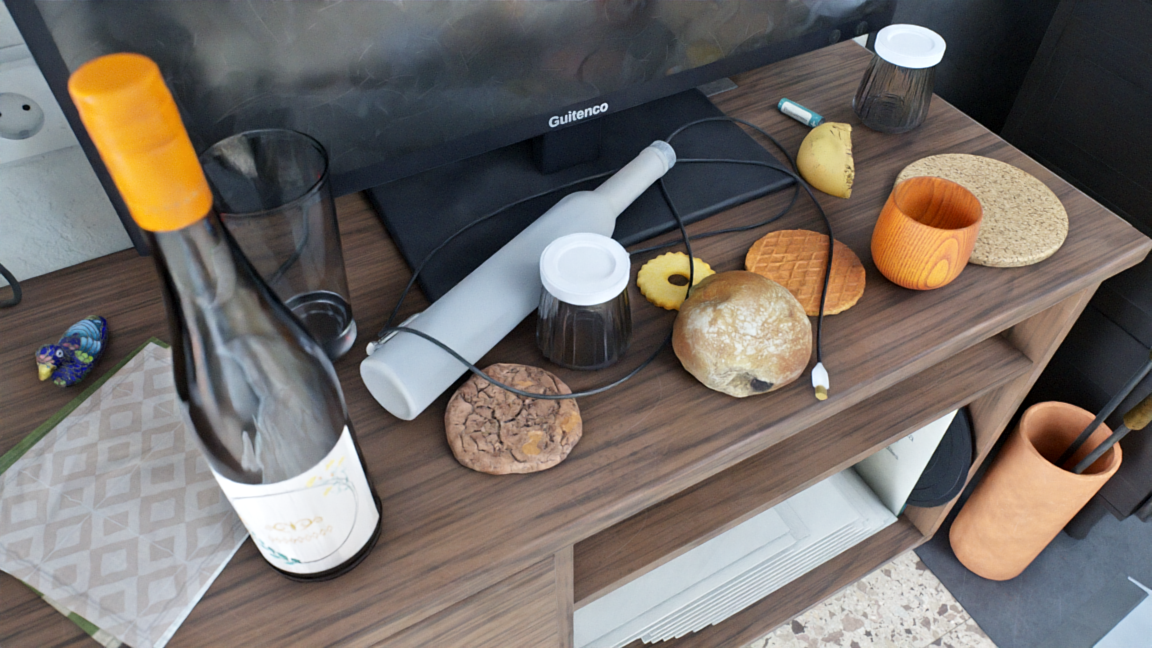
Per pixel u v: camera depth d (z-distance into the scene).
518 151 0.784
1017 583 1.253
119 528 0.523
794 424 0.593
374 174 0.652
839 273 0.681
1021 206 0.734
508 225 0.711
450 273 0.670
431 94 0.628
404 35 0.585
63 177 0.655
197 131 0.558
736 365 0.578
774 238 0.708
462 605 0.525
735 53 0.756
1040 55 1.036
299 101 0.580
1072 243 0.716
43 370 0.572
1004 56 1.185
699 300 0.607
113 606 0.489
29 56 0.585
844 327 0.648
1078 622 1.210
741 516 0.739
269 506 0.428
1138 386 1.072
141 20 0.496
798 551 1.017
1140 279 1.018
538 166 0.761
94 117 0.282
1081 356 1.134
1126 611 1.217
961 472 1.000
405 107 0.624
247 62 0.544
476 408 0.580
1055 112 1.041
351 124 0.612
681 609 0.951
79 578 0.500
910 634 1.204
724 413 0.591
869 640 1.197
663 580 0.954
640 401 0.598
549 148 0.736
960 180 0.759
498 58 0.636
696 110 0.832
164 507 0.533
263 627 0.484
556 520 0.533
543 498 0.543
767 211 0.744
